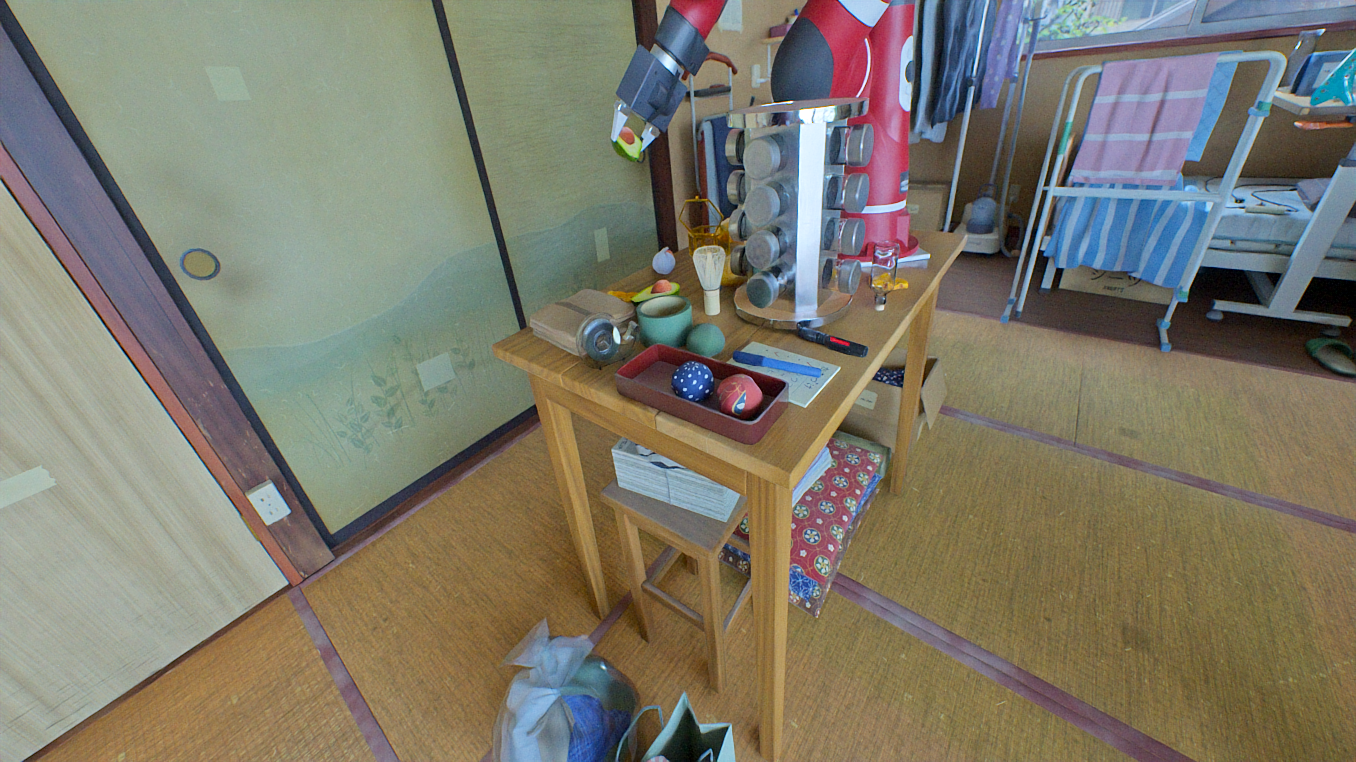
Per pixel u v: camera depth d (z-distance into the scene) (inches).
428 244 58.24
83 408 38.43
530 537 55.85
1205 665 38.01
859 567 48.37
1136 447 58.54
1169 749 33.77
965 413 67.09
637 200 82.98
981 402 68.92
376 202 52.85
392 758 37.96
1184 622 40.90
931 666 39.88
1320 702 35.25
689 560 48.52
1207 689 36.63
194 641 47.55
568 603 48.08
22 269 34.66
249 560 49.67
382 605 49.97
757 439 21.02
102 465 39.96
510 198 64.01
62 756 40.50
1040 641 40.75
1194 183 92.69
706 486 31.11
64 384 37.39
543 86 64.13
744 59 97.54
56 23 34.38
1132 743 34.28
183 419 42.81
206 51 40.39
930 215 121.45
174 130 39.97
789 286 29.48
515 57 60.21
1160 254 83.16
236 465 46.56
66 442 38.13
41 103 33.38
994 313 91.41
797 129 25.21
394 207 54.38
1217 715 35.20
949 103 113.15
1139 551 46.86
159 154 39.62
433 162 56.59
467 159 59.65
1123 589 43.84
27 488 37.09
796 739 36.50
